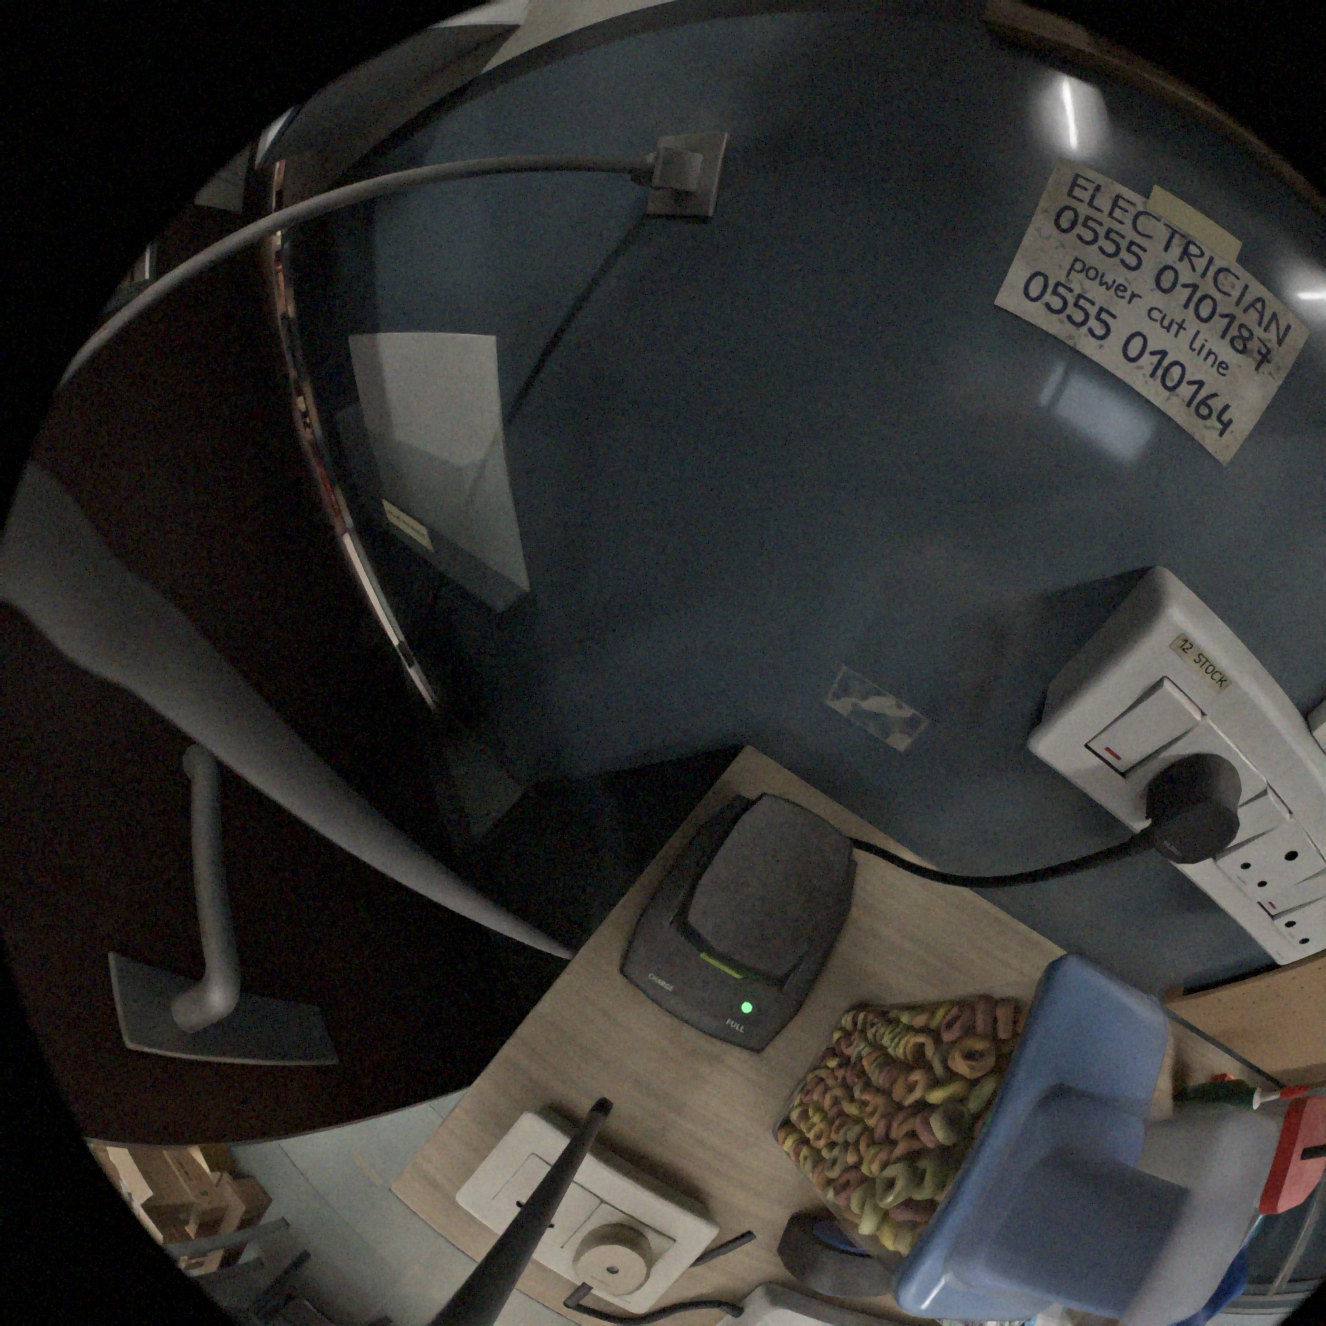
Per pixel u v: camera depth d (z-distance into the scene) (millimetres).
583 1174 172
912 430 154
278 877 220
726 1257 177
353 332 254
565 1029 244
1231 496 94
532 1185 160
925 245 96
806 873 235
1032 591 172
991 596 185
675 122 75
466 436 290
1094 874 254
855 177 83
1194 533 112
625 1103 227
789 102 59
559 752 710
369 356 268
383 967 320
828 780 352
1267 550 94
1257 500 87
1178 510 112
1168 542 122
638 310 163
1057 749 166
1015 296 94
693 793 512
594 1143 204
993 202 71
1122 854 156
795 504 208
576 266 152
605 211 122
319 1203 412
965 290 103
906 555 196
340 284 202
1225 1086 204
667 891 257
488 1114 202
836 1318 136
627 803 680
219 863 114
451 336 215
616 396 209
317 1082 146
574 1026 247
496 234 142
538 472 285
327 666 474
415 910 474
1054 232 68
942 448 153
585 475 265
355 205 114
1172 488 108
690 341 167
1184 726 121
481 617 528
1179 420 90
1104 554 142
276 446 345
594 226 130
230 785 194
